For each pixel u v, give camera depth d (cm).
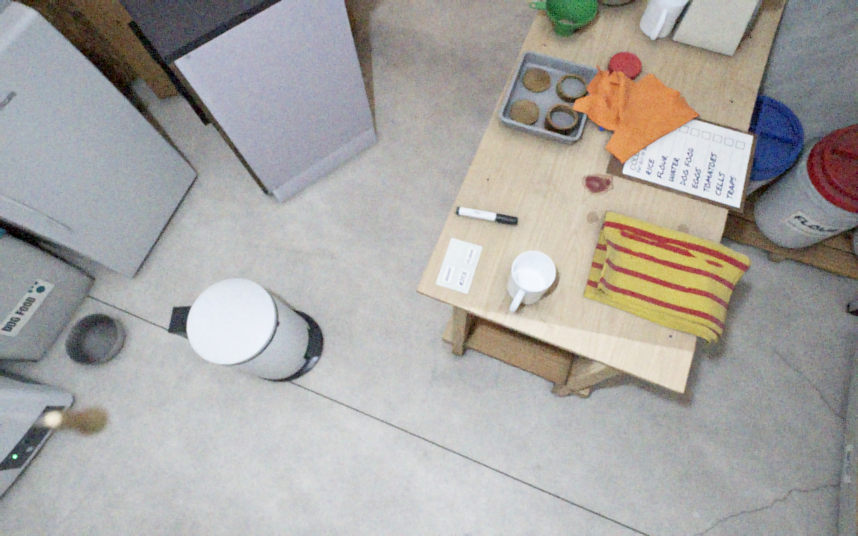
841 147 154.3
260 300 147.6
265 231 202.3
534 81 118.2
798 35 149.4
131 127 166.5
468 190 110.4
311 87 166.2
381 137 215.4
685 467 171.2
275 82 154.8
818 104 167.0
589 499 168.6
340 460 174.0
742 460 171.6
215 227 203.3
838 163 155.6
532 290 92.7
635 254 104.1
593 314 100.9
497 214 106.5
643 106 114.1
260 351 145.6
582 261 104.6
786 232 178.9
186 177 200.6
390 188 207.5
